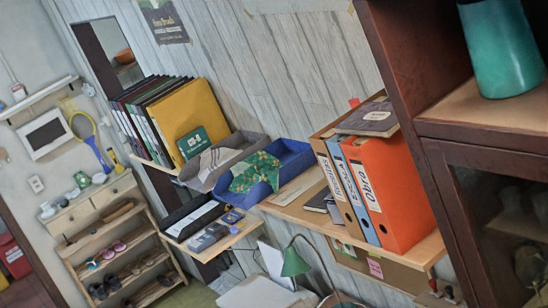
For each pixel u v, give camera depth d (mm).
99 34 5092
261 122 2846
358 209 1866
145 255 5374
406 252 1807
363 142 1741
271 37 2404
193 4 2785
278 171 2470
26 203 4966
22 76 4860
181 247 3516
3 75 4797
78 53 4737
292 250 2619
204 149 3026
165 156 3138
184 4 2857
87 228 5163
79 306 5233
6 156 4854
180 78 3220
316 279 3271
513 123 1095
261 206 2438
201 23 2818
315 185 2397
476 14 1149
